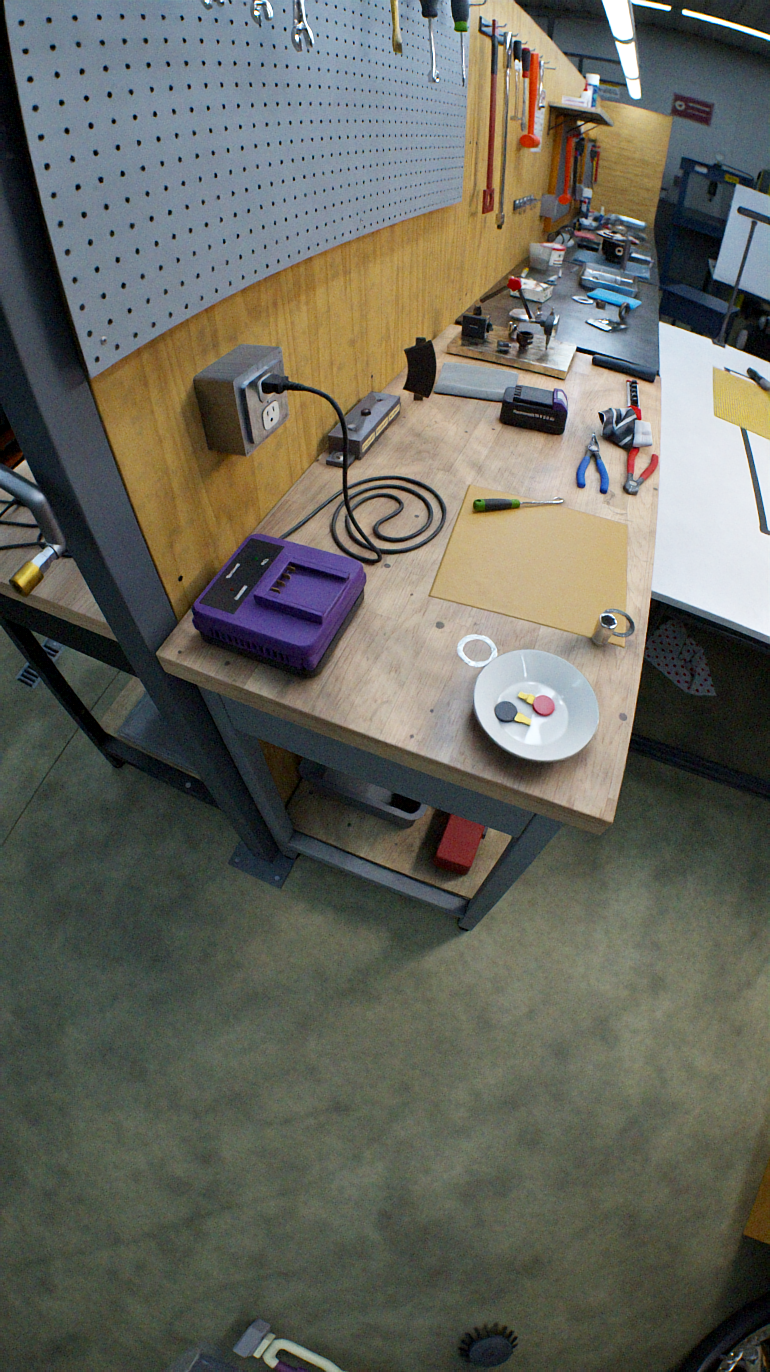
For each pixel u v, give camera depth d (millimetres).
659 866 1384
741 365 1691
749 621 917
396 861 1259
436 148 737
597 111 1263
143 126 279
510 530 784
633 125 2491
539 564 745
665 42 2506
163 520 593
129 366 446
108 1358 592
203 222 406
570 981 1228
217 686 661
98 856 1409
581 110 1291
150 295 401
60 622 849
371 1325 731
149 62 235
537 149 1408
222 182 394
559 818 577
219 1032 1165
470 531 782
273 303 605
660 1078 1064
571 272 1696
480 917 1157
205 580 721
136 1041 1137
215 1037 1158
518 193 1406
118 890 1358
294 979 1247
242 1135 1022
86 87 212
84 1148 959
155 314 418
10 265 278
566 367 1076
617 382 1103
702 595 951
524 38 858
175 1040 1147
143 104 263
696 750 1580
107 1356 596
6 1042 1092
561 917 1322
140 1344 640
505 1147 1003
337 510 800
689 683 1717
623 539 780
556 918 1322
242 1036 1163
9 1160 902
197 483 626
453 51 592
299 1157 996
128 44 207
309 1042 1160
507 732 588
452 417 970
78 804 1495
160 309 421
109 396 441
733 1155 911
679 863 1384
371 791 1355
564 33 2847
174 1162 968
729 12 1497
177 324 477
